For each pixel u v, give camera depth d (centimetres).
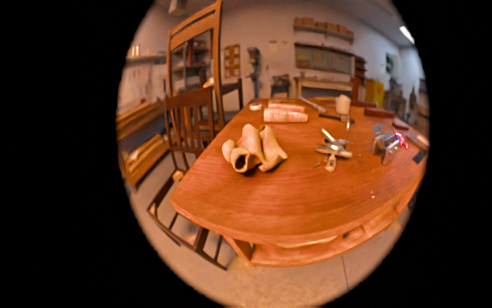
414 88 166.2
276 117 52.5
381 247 30.4
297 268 45.2
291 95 323.9
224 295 22.8
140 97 102.6
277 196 20.7
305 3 234.1
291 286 33.2
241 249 32.8
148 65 110.3
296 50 283.3
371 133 39.5
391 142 23.4
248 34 276.4
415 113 175.8
